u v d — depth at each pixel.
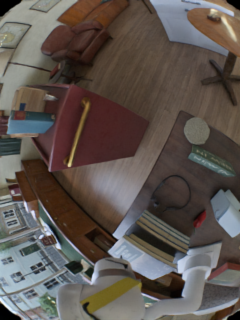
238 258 0.190
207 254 0.279
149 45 0.970
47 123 0.431
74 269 1.012
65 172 1.935
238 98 0.620
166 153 0.372
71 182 1.872
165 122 1.067
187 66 0.833
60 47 1.083
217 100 0.762
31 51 0.848
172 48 0.847
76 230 1.342
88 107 0.380
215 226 0.289
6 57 0.422
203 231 0.313
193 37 0.568
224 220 0.178
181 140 0.343
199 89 0.836
